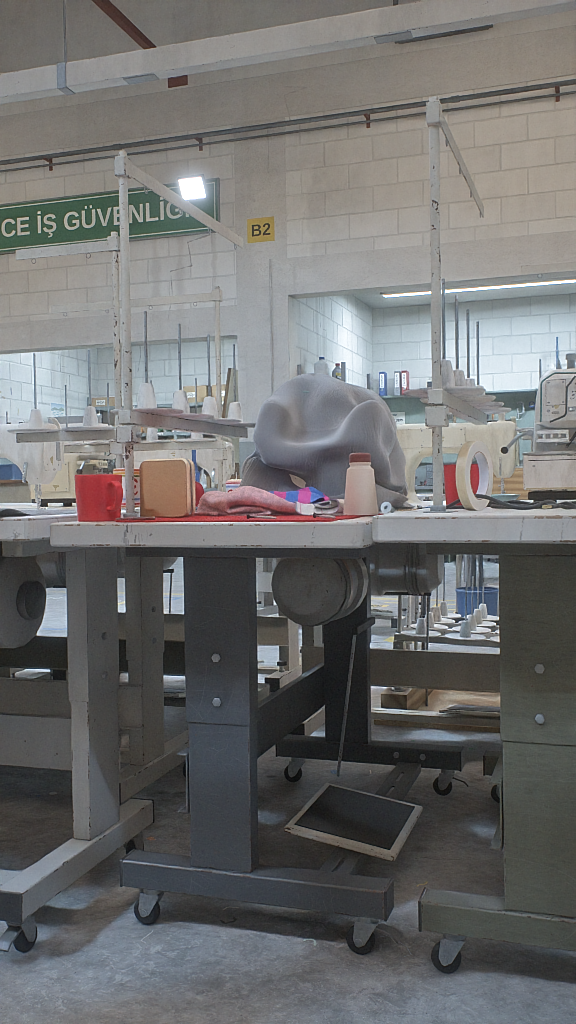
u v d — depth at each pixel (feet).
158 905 5.878
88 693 6.122
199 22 26.361
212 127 26.336
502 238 23.996
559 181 23.540
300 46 8.603
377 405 6.499
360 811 6.716
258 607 17.785
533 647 4.987
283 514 5.772
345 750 8.382
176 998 5.027
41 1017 4.874
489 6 8.081
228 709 5.607
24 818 7.805
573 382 6.345
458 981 5.154
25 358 34.571
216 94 26.249
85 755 6.149
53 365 36.317
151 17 26.803
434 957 5.236
